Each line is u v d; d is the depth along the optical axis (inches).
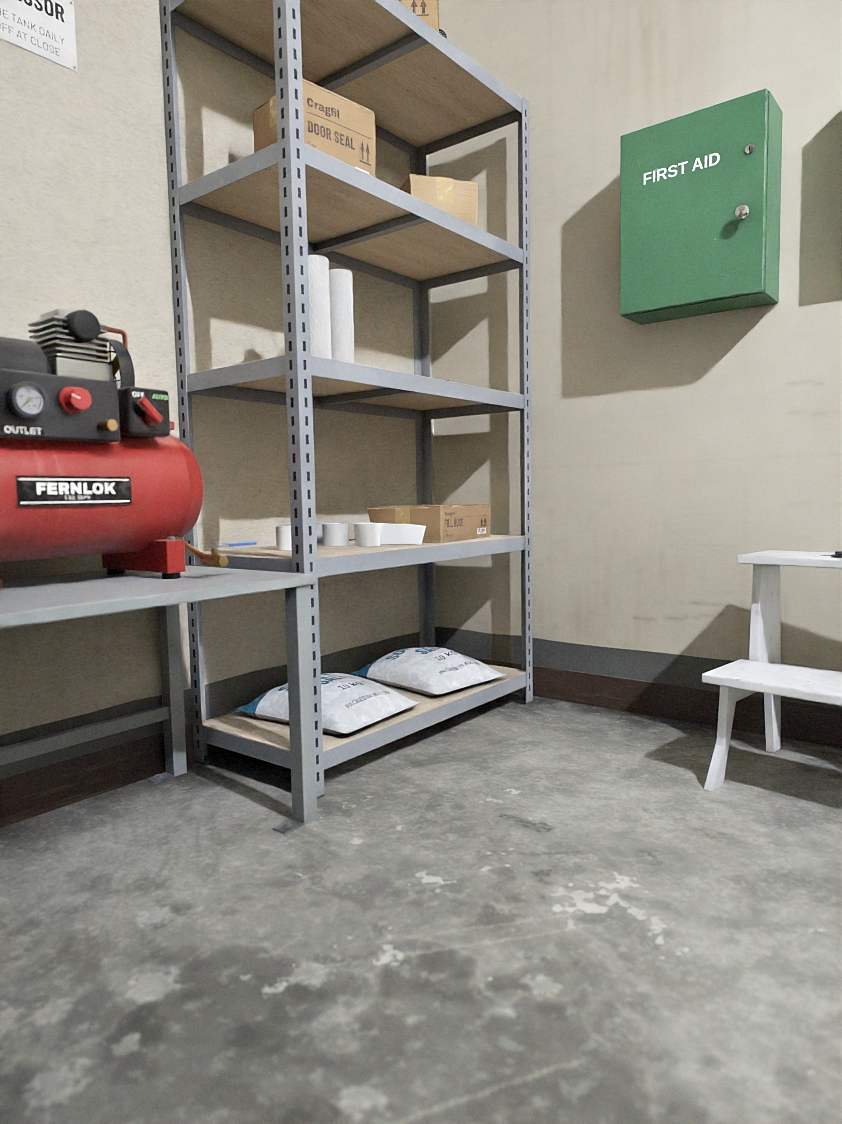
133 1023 36.74
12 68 57.85
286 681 82.46
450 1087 32.39
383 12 69.30
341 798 63.83
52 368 52.45
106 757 66.05
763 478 76.49
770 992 38.13
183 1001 38.29
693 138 72.41
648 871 50.54
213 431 73.70
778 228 73.14
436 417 97.89
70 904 47.76
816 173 71.44
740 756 72.11
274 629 80.85
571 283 87.71
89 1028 36.45
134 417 52.52
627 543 86.01
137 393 52.64
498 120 88.85
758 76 73.84
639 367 83.51
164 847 55.40
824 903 46.23
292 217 59.09
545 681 93.96
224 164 73.53
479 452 97.45
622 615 87.08
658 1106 31.18
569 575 90.87
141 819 60.37
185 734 72.40
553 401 90.34
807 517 74.27
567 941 42.81
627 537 85.95
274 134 67.76
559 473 90.61
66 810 62.42
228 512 75.49
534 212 89.91
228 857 53.66
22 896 48.85
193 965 41.25
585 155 85.42
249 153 75.85
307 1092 32.27
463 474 99.28
